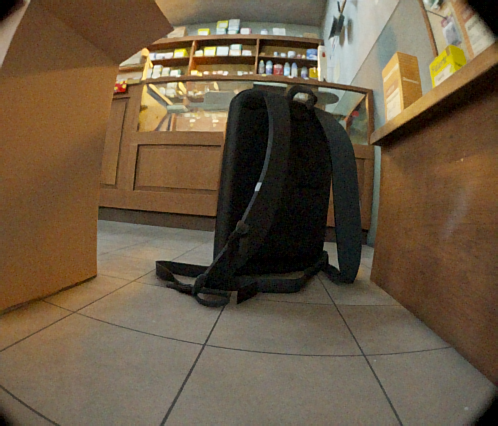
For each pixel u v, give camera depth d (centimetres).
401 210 53.9
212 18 338.6
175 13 321.7
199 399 21.0
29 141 30.6
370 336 35.2
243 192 65.1
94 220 50.4
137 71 177.4
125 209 164.4
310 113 69.5
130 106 158.2
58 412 14.3
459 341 26.5
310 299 52.6
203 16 332.9
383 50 116.7
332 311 46.0
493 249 23.1
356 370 26.4
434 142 39.4
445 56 33.3
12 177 28.4
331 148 64.4
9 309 27.8
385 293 56.7
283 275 71.1
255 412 19.8
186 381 23.7
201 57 330.3
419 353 28.3
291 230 70.5
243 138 63.4
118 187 161.0
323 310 46.5
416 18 73.3
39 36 25.8
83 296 40.8
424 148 43.4
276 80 147.8
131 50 47.1
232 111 65.5
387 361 27.6
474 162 27.8
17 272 30.1
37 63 27.7
